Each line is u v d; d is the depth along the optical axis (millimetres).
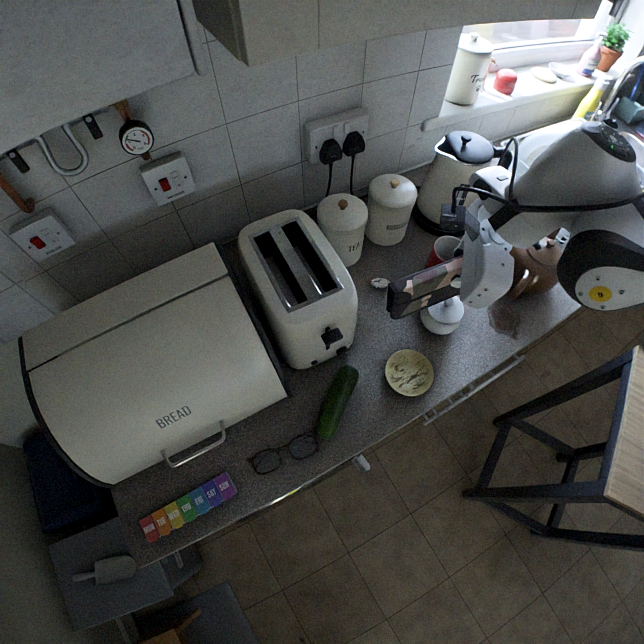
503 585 1242
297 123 688
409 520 1373
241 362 579
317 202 923
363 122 726
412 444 1514
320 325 574
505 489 1074
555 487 814
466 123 941
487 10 324
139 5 201
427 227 871
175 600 1218
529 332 760
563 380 1641
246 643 1152
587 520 1341
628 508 608
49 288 686
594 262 321
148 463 605
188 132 587
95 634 953
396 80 709
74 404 506
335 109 703
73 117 240
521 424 1412
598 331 1765
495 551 1306
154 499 602
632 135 1151
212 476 624
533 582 1240
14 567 816
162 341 545
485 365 725
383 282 811
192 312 562
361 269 832
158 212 694
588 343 1732
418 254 854
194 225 774
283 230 659
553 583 1231
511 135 1092
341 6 263
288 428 667
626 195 338
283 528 1359
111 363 526
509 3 325
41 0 165
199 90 534
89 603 879
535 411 1234
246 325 574
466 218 488
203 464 634
